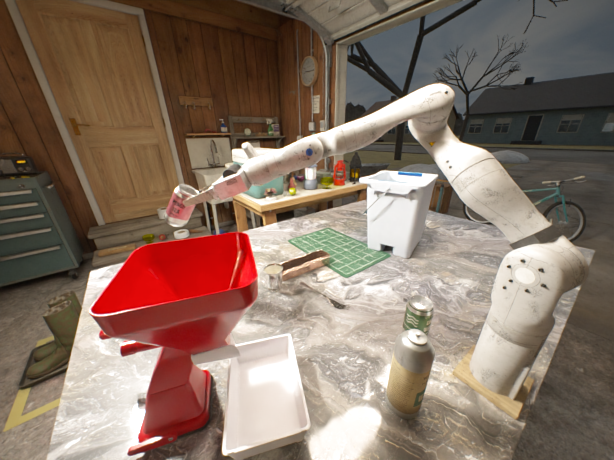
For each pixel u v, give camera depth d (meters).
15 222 1.881
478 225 1.391
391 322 0.696
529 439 1.026
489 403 0.486
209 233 2.774
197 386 0.468
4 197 1.807
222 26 2.696
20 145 2.075
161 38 2.424
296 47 2.860
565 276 0.360
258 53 3.036
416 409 0.448
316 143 0.569
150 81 2.476
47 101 2.082
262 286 0.871
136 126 2.524
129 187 2.647
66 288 2.110
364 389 0.516
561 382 1.254
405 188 0.905
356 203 1.864
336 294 0.821
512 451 0.413
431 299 0.788
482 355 0.498
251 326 0.691
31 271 2.025
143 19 2.292
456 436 0.434
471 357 0.570
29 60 1.965
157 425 0.428
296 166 0.601
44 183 2.034
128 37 2.286
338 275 0.930
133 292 0.374
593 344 1.471
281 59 3.146
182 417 0.440
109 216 2.613
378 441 0.429
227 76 2.900
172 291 0.455
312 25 2.167
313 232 1.330
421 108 0.529
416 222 0.965
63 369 1.343
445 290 0.831
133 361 0.590
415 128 0.587
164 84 2.552
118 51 2.268
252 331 0.673
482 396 0.499
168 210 0.669
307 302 0.785
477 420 0.458
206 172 2.981
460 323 0.688
